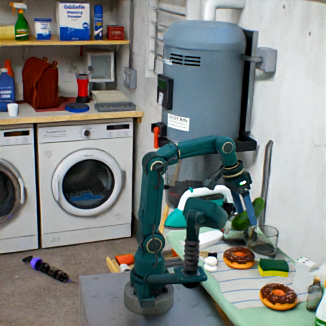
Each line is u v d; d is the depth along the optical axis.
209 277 1.780
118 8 3.951
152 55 3.275
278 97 2.140
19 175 3.513
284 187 2.154
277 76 2.134
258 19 2.227
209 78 2.149
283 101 2.111
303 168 2.027
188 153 1.584
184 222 2.125
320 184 1.940
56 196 3.575
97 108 3.542
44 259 3.645
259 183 2.328
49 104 3.541
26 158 3.520
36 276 3.447
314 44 1.906
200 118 2.199
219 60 2.134
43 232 3.715
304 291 1.717
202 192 2.136
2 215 3.540
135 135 3.833
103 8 3.976
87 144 3.629
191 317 1.656
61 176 3.586
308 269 1.689
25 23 3.563
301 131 2.019
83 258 3.675
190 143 1.584
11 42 3.492
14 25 3.660
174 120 2.245
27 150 3.506
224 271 1.816
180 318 1.649
